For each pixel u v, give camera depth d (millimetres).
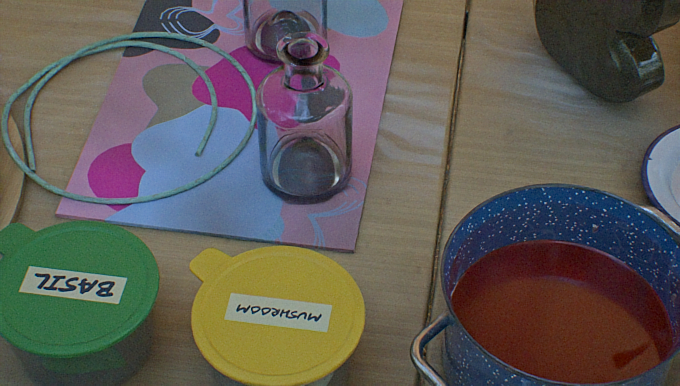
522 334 745
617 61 889
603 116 929
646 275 770
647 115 929
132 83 947
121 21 1004
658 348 738
